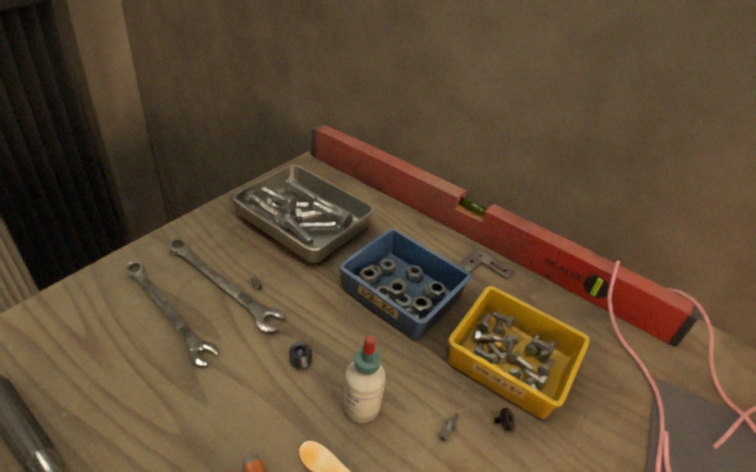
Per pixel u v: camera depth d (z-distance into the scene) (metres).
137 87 1.325
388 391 0.467
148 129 1.418
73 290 0.537
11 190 1.257
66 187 1.390
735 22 0.421
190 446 0.407
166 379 0.458
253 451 0.409
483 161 0.698
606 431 0.442
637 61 0.500
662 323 0.525
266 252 0.614
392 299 0.562
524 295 0.584
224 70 1.018
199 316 0.524
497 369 0.448
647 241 0.587
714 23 0.433
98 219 1.499
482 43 0.613
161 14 1.081
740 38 0.424
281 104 0.944
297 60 0.855
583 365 0.504
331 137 0.754
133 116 1.357
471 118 0.678
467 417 0.449
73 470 0.378
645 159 0.543
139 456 0.395
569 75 0.558
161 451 0.401
